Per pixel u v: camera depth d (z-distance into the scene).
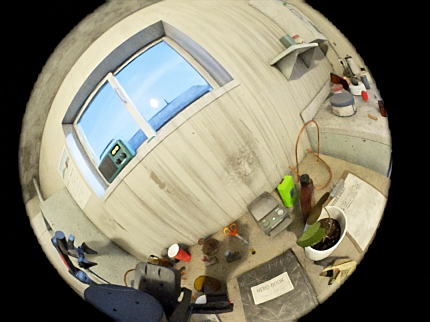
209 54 0.372
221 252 0.418
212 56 0.372
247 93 0.425
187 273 0.382
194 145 0.446
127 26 0.236
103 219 0.465
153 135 0.531
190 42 0.370
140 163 0.434
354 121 0.176
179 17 0.280
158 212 0.489
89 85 0.350
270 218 0.362
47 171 0.311
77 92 0.296
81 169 0.398
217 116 0.433
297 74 0.422
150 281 0.061
